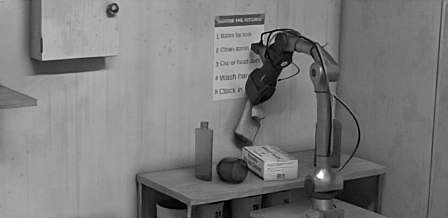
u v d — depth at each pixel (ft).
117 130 11.903
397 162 12.830
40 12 10.859
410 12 12.423
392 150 12.879
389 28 12.724
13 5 10.948
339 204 11.917
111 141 11.885
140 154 12.128
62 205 11.687
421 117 12.441
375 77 12.995
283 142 13.261
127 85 11.869
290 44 11.674
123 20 11.693
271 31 11.772
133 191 12.165
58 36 10.994
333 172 11.411
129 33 11.764
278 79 12.412
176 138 12.362
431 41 12.202
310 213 11.412
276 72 12.083
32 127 11.316
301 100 13.300
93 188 11.866
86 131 11.686
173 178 11.988
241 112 12.816
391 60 12.748
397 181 12.860
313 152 13.338
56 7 10.922
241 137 12.767
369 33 13.007
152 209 12.355
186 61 12.246
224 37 12.476
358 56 13.202
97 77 11.641
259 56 12.437
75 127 11.602
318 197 11.335
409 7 12.428
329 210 11.397
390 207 13.000
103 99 11.732
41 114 11.347
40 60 11.227
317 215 11.346
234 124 12.790
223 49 12.499
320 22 13.243
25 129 11.275
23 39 11.077
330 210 11.392
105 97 11.742
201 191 11.521
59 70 11.371
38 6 10.882
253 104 12.501
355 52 13.239
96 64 11.605
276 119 13.133
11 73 11.071
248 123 12.668
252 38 12.704
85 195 11.825
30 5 11.031
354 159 13.059
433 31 12.163
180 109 12.320
